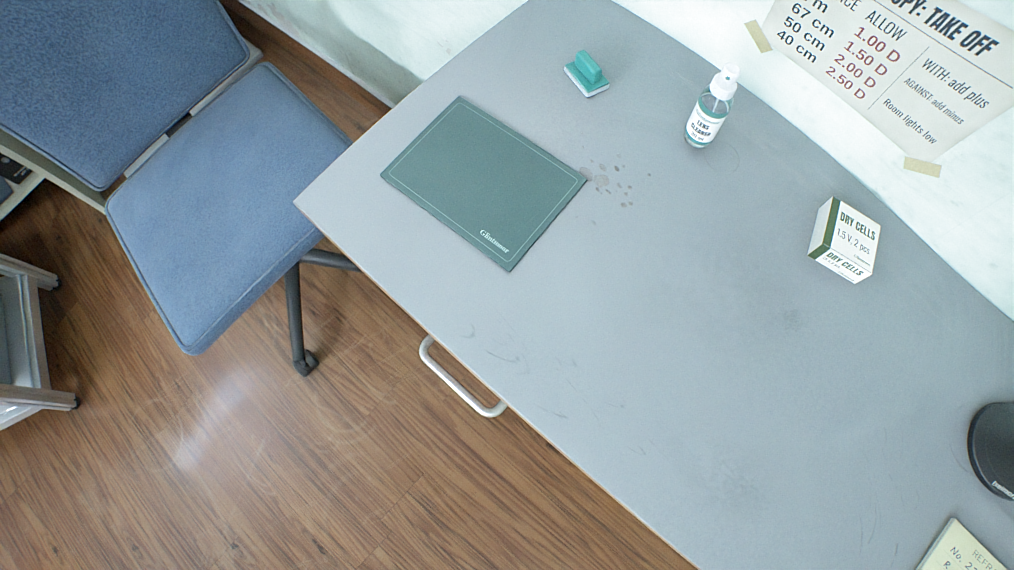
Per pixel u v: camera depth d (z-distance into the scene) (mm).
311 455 1156
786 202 432
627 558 1075
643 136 452
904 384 382
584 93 462
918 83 318
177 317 779
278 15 1326
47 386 1097
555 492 1123
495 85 471
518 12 499
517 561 1082
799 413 380
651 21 492
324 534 1105
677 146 449
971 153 324
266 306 1260
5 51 575
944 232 394
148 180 845
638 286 414
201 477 1142
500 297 414
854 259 386
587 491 1121
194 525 1109
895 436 370
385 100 1272
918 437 368
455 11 736
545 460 1143
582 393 392
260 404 1192
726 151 447
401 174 444
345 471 1145
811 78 397
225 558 1087
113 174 833
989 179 327
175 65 778
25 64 599
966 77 290
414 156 448
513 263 418
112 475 1143
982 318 395
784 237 422
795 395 385
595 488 1122
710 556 354
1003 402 372
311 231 816
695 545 357
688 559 355
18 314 1119
